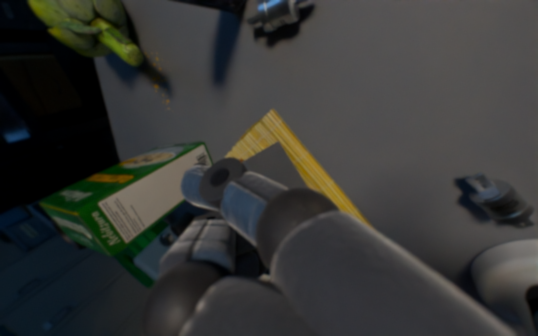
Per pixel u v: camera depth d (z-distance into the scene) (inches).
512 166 7.12
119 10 10.16
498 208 6.99
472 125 7.06
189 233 2.49
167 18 10.31
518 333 10.07
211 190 2.51
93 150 89.79
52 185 69.20
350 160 9.63
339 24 7.35
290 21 7.35
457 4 5.92
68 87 65.36
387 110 7.98
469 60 6.35
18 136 40.73
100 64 14.39
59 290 52.65
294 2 6.98
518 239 8.11
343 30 7.38
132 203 9.52
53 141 37.45
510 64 6.02
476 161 7.50
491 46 6.02
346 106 8.57
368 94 8.00
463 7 5.90
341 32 7.44
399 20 6.61
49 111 64.05
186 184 2.93
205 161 13.46
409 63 7.01
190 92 11.97
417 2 6.25
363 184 9.92
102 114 57.69
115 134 18.13
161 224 33.06
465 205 8.37
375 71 7.55
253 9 8.36
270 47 8.78
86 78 52.71
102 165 93.27
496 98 6.49
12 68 53.25
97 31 9.30
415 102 7.46
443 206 8.77
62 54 52.35
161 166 10.78
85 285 54.78
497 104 6.54
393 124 8.12
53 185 69.50
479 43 6.09
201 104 12.04
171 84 12.33
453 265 9.87
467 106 6.88
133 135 16.91
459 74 6.60
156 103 13.75
